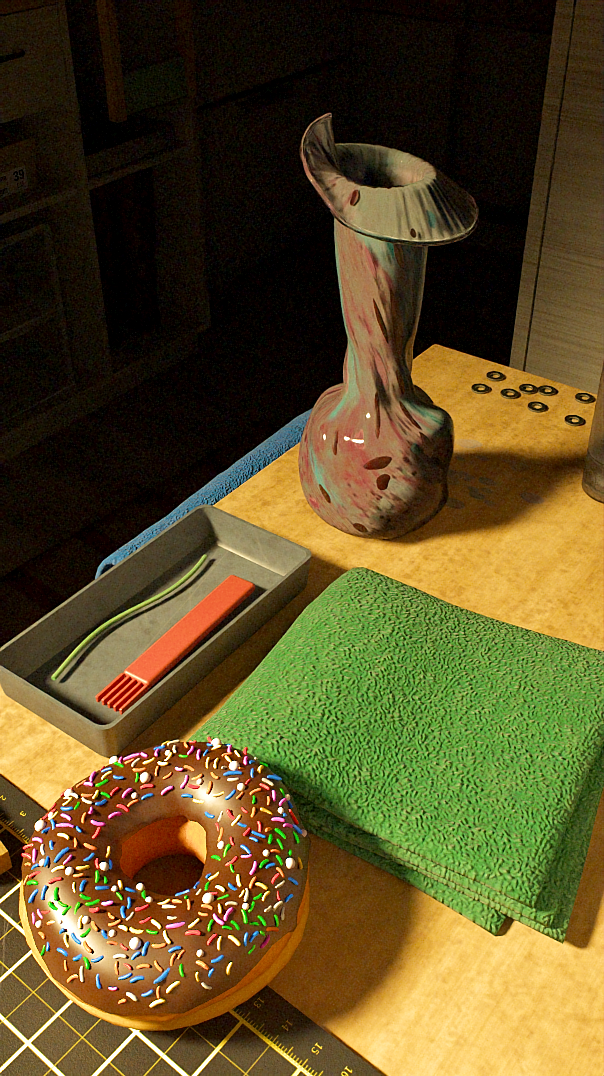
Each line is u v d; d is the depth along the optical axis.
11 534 2.030
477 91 2.948
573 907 0.393
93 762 0.449
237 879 0.346
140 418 2.375
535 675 0.459
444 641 0.473
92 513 2.085
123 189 2.301
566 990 0.367
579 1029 0.356
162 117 2.317
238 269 2.995
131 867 0.379
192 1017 0.338
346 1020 0.358
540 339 1.173
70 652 0.500
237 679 0.488
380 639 0.463
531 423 0.670
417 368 0.728
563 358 1.168
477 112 2.979
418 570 0.552
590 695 0.450
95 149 2.260
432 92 2.989
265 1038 0.351
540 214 1.098
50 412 2.238
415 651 0.462
